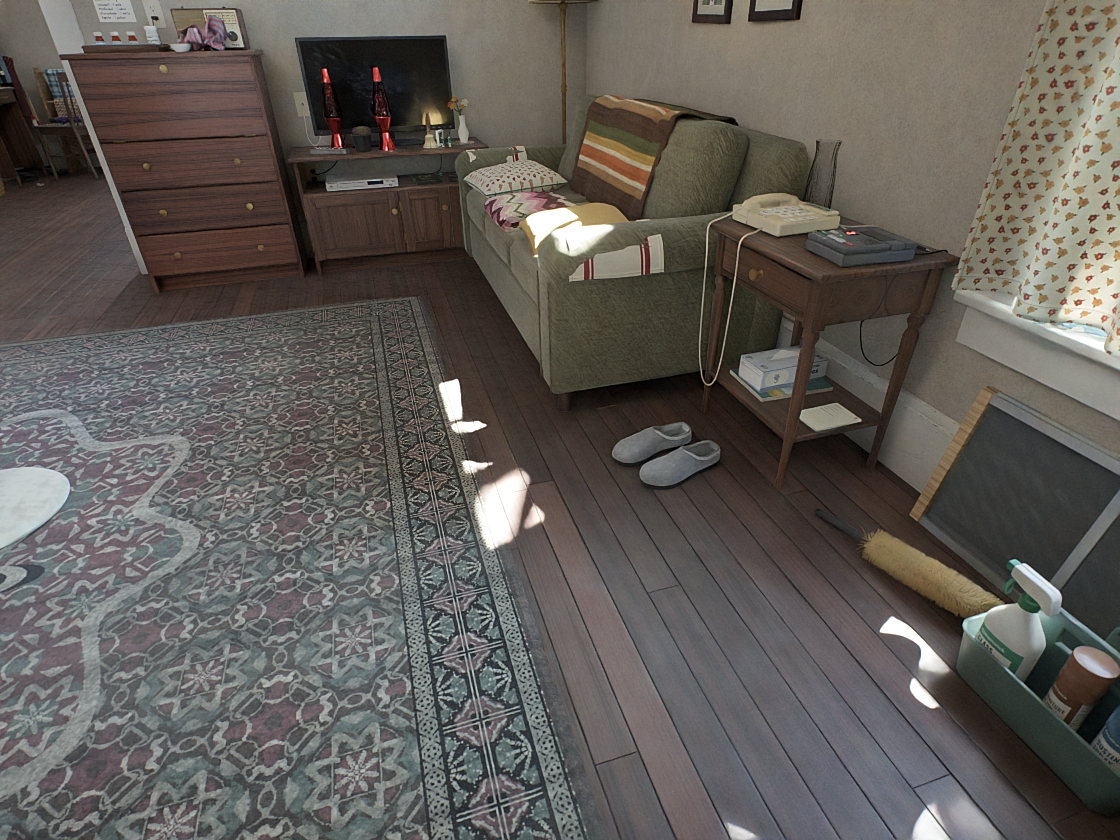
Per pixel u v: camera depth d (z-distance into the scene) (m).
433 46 3.161
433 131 3.503
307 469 1.831
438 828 0.994
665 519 1.630
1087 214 1.109
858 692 1.196
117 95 2.691
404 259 3.471
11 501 1.656
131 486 1.772
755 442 1.931
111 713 1.173
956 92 1.430
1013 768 1.069
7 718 1.167
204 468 1.842
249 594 1.420
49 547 1.562
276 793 1.044
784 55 1.962
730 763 1.083
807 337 1.482
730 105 2.285
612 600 1.399
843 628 1.325
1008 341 1.392
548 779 1.058
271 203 3.078
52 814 1.020
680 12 2.506
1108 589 1.214
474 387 2.259
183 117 2.799
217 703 1.187
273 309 2.940
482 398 2.189
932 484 1.565
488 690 1.203
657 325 1.993
